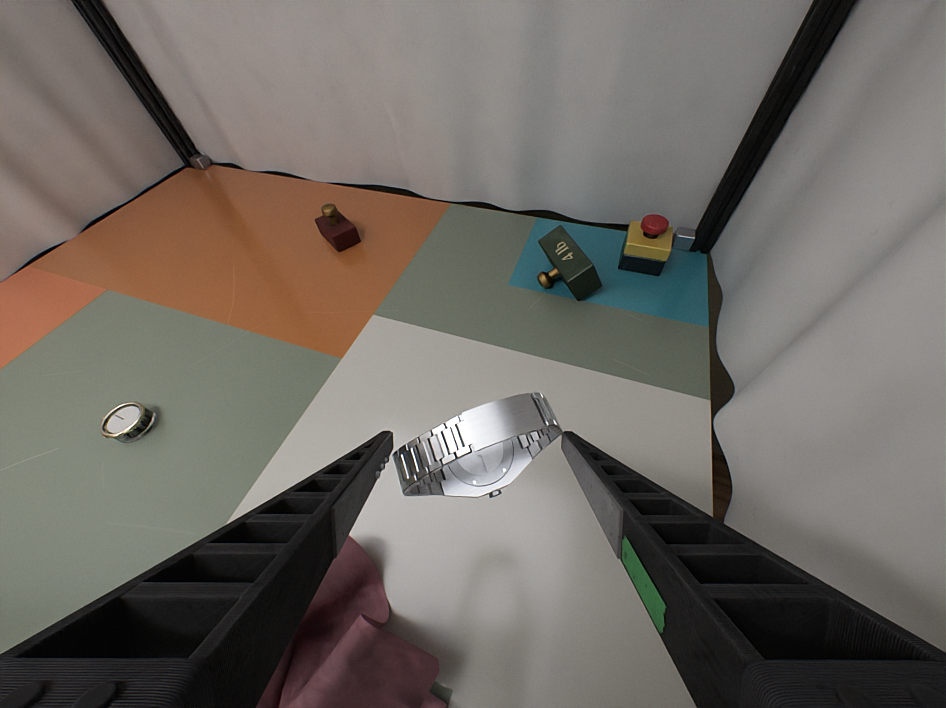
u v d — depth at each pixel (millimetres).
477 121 639
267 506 98
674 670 312
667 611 76
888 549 217
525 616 340
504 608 344
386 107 678
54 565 384
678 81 508
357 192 810
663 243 572
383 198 790
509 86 571
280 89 699
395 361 524
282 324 579
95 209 790
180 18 665
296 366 527
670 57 490
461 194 755
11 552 394
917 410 214
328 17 594
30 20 645
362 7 566
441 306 586
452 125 650
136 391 514
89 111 744
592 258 640
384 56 607
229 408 490
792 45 422
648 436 439
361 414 475
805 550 276
